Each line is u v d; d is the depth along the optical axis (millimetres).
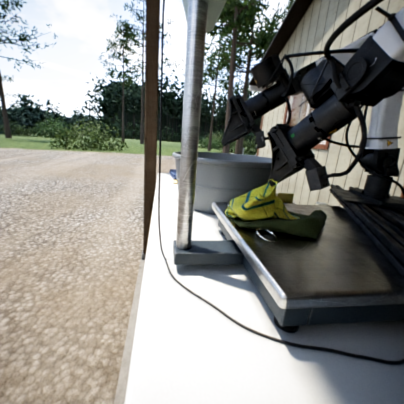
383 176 650
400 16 285
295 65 3912
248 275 461
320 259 369
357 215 581
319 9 3341
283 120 4221
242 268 485
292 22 3838
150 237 603
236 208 497
